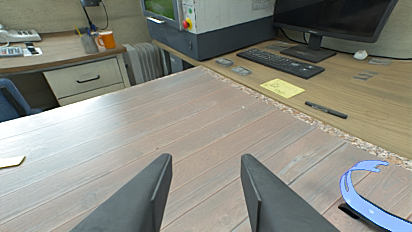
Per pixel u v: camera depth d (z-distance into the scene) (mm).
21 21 1869
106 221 74
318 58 1200
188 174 586
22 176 616
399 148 677
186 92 946
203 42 1223
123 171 606
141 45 2257
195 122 769
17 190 582
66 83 1556
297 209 80
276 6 1353
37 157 669
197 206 511
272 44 1461
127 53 2076
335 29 1147
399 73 1037
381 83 979
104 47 1629
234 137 696
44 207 537
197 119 783
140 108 858
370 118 792
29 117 842
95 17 2085
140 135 725
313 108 855
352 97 904
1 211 543
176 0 1179
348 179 492
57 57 1493
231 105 848
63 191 567
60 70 1507
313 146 652
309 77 1046
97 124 785
